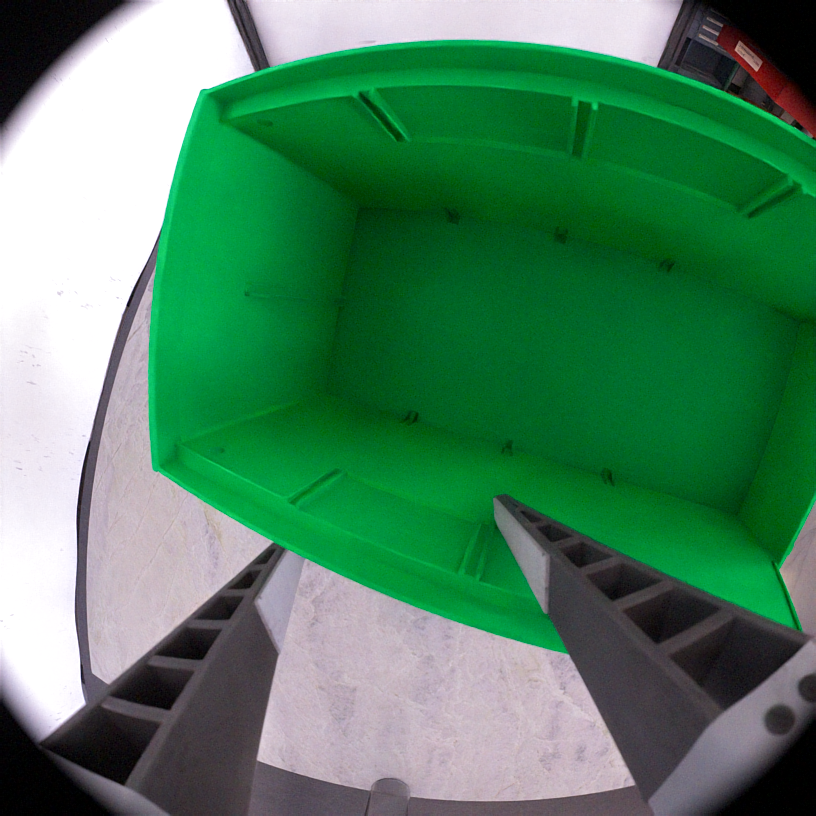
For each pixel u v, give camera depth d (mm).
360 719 247
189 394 121
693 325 145
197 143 84
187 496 299
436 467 150
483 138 90
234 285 126
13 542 201
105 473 309
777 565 103
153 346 101
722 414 147
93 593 278
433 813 215
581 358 169
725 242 91
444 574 91
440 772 229
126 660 260
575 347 169
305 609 273
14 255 180
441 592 90
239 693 50
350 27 375
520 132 80
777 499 119
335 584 277
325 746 240
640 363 159
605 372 166
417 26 374
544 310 170
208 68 332
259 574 84
